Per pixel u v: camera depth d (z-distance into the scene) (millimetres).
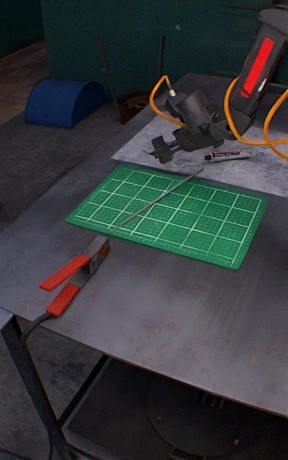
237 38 2814
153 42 3123
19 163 2832
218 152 1027
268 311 668
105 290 726
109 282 740
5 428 1378
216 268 753
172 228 842
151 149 1100
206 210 882
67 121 3179
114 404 1235
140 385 1285
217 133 832
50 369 1579
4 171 2762
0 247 826
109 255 794
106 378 1310
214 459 1075
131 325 664
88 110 3369
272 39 671
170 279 738
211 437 1123
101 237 784
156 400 1232
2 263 790
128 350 627
